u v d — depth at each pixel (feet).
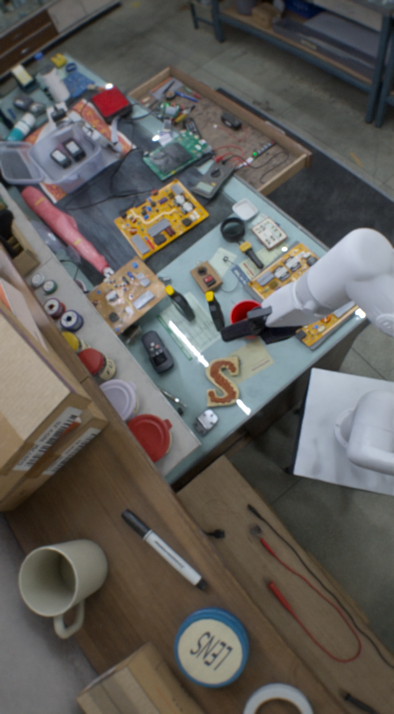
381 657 2.646
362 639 2.720
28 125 5.569
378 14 5.632
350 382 3.627
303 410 5.418
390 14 5.427
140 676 1.164
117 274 4.189
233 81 8.927
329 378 3.677
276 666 1.314
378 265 1.461
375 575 5.171
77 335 3.327
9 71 10.704
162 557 1.523
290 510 5.685
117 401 2.836
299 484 5.781
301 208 7.348
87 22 11.082
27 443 1.267
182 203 4.580
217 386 3.782
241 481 3.293
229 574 1.456
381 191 7.147
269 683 1.297
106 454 1.707
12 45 10.164
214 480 3.338
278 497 5.777
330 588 2.893
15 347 1.377
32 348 1.366
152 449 2.651
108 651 1.434
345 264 1.493
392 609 4.975
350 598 4.964
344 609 2.811
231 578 1.451
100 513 1.626
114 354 3.199
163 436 2.666
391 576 5.123
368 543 5.331
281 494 5.783
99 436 1.740
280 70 8.779
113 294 4.068
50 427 1.317
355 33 7.477
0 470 1.242
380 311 1.526
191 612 1.434
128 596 1.494
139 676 1.160
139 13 10.895
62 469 1.722
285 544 3.066
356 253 1.456
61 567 1.560
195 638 1.315
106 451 1.711
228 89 8.843
